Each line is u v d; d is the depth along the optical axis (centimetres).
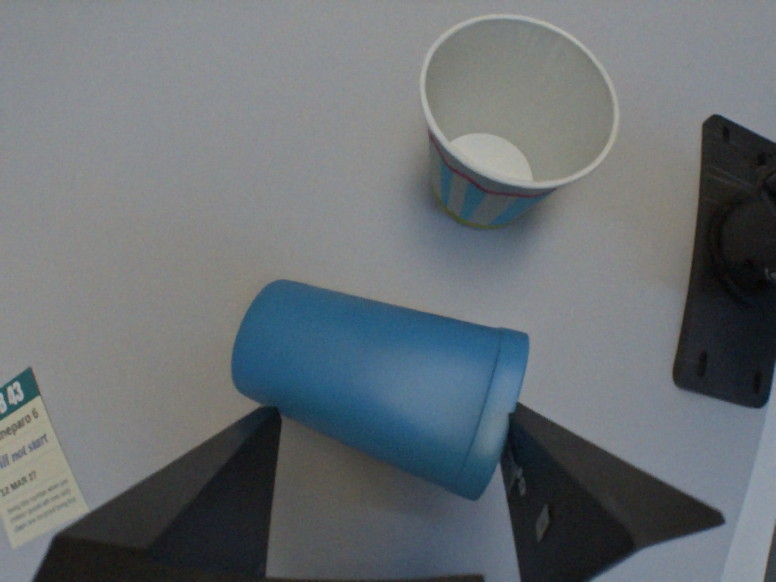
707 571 20.5
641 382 22.7
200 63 26.5
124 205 24.8
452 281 23.8
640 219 24.4
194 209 24.6
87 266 24.1
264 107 25.7
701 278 22.7
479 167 15.0
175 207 24.7
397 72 26.1
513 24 16.6
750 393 21.4
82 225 24.6
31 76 26.9
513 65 19.0
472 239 24.2
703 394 22.0
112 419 22.5
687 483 21.6
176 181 25.0
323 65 26.2
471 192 18.2
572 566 7.8
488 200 18.3
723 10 27.5
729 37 27.0
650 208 24.5
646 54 26.5
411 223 24.4
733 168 23.9
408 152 25.1
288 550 21.3
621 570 20.8
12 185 25.2
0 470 21.7
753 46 26.9
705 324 22.2
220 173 25.0
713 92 26.1
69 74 26.8
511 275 23.8
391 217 24.4
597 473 8.3
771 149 24.2
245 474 11.0
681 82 26.1
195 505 7.7
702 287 22.6
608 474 8.2
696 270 23.1
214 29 27.0
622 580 20.6
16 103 26.5
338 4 27.1
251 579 5.1
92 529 5.9
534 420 12.5
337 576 21.0
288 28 26.8
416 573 21.1
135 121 25.8
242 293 23.8
